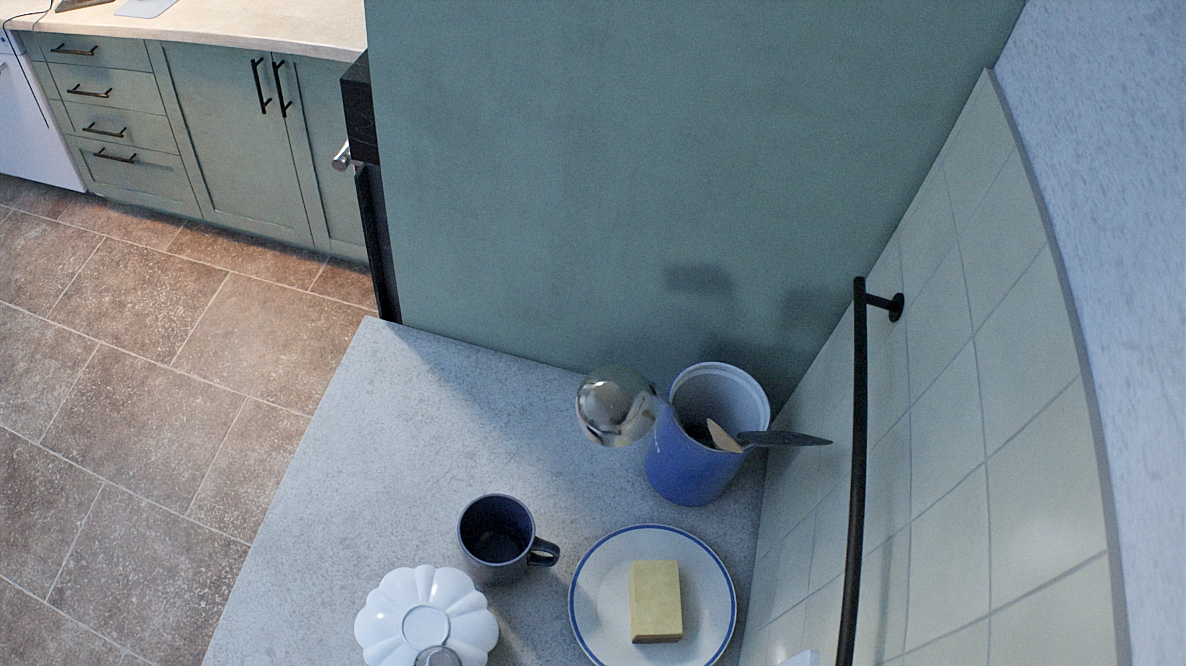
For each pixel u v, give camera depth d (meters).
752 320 0.811
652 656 0.757
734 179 0.658
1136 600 0.221
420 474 0.872
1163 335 0.247
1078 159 0.345
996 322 0.408
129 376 1.889
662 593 0.772
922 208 0.584
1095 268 0.314
